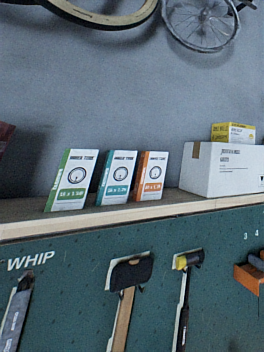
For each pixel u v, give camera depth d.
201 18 0.806
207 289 0.702
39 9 0.631
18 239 0.494
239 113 1.015
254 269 0.757
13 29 0.583
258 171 0.726
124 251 0.592
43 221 0.370
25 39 0.593
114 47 0.736
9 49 0.567
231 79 1.039
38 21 0.622
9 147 0.522
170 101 0.813
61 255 0.515
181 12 0.953
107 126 0.663
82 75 0.656
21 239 0.497
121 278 0.532
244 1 1.001
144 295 0.595
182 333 0.604
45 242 0.504
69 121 0.608
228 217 0.816
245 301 0.773
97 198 0.468
